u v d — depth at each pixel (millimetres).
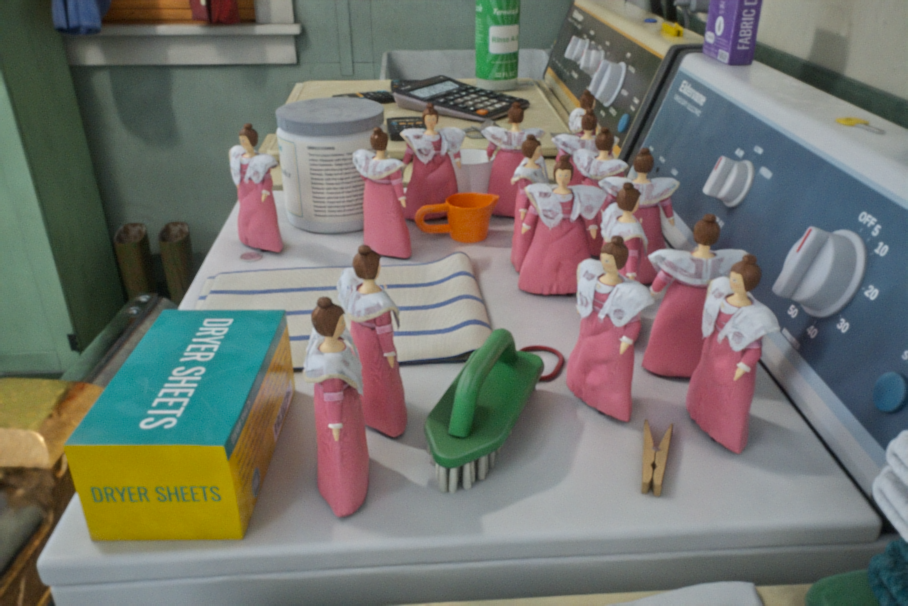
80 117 2303
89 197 2344
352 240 922
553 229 753
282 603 505
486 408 560
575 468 551
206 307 753
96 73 2310
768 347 670
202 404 492
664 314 631
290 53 2303
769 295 688
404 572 499
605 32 1375
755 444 575
